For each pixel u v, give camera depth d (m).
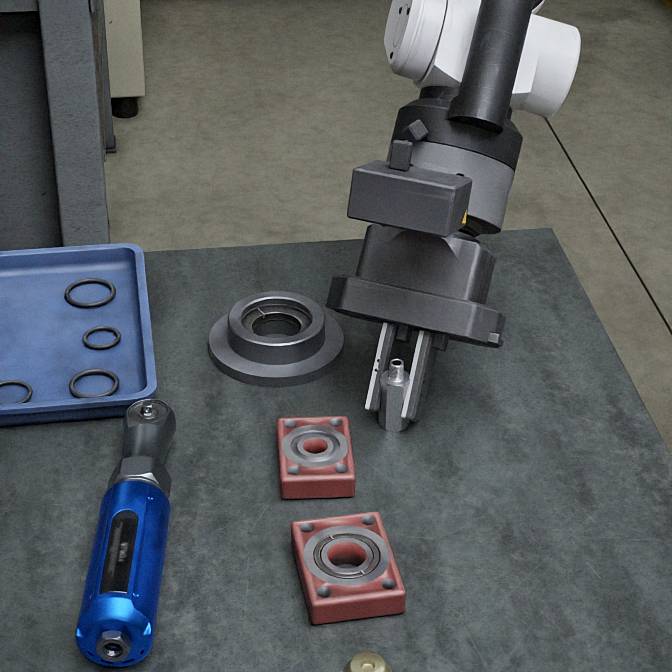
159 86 3.560
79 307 1.117
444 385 1.047
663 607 0.867
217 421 1.008
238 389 1.039
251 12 3.956
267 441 0.991
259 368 1.044
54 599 0.864
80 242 2.062
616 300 2.802
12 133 2.038
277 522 0.923
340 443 0.961
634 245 2.974
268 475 0.961
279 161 3.249
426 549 0.905
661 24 3.934
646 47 3.805
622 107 3.506
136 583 0.817
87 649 0.809
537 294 1.148
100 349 1.071
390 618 0.856
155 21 3.893
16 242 2.135
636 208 3.100
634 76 3.654
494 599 0.870
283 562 0.893
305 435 0.971
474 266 0.972
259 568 0.889
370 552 0.876
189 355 1.072
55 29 1.882
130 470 0.903
